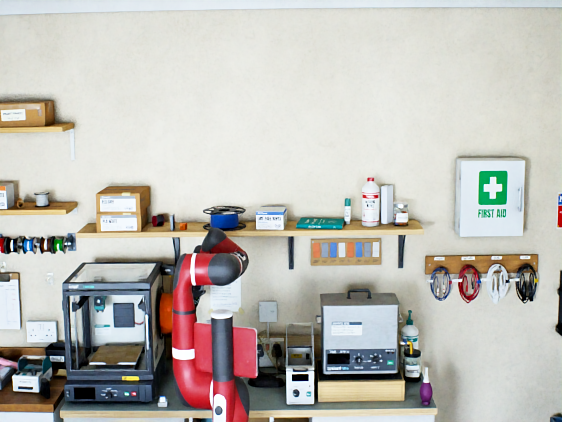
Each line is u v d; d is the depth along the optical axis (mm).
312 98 3826
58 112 3842
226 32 3786
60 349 3923
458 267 3915
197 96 3828
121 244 3929
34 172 3882
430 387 3404
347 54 3797
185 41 3793
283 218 3718
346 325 3461
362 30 3781
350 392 3460
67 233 3919
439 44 3788
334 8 3768
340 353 3476
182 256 3106
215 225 3738
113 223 3694
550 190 3880
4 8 3767
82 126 3851
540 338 3982
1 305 3951
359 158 3864
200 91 3825
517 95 3818
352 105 3830
